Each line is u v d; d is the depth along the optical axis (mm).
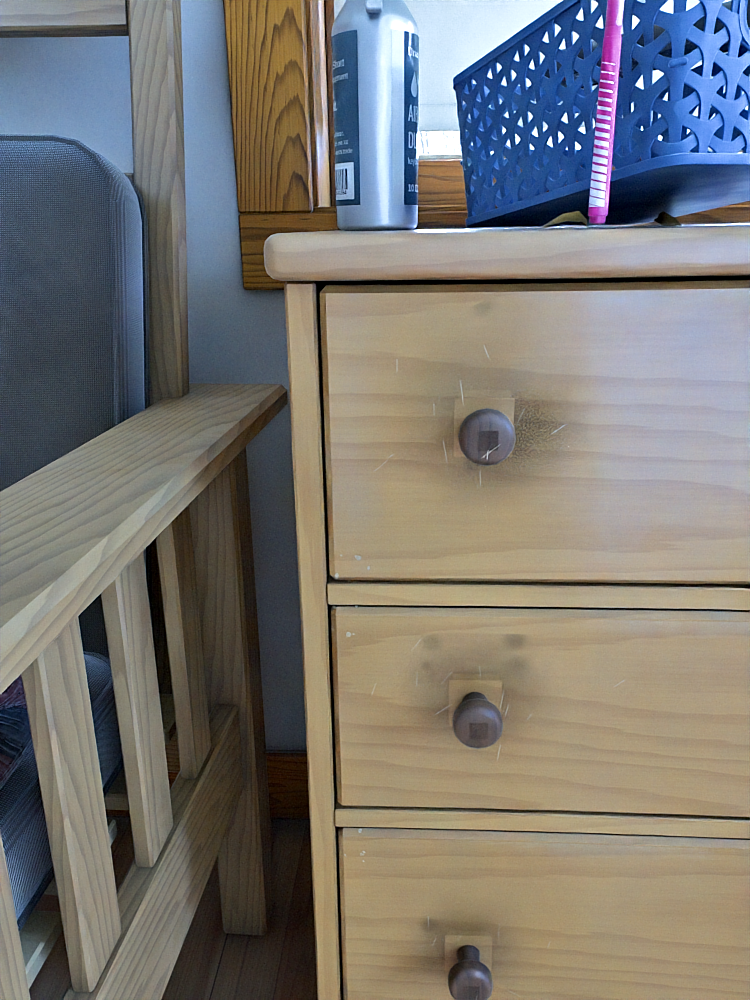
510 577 495
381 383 459
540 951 590
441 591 502
